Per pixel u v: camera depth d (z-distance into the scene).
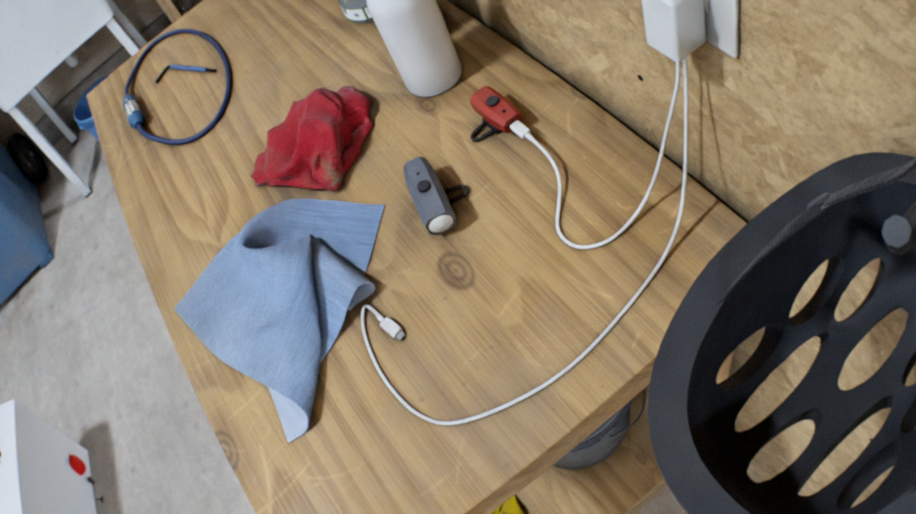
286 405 0.658
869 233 0.383
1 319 2.141
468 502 0.566
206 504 1.558
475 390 0.619
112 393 1.814
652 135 0.711
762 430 0.387
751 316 0.386
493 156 0.752
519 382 0.612
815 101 0.443
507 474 0.570
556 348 0.619
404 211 0.745
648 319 0.610
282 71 0.936
